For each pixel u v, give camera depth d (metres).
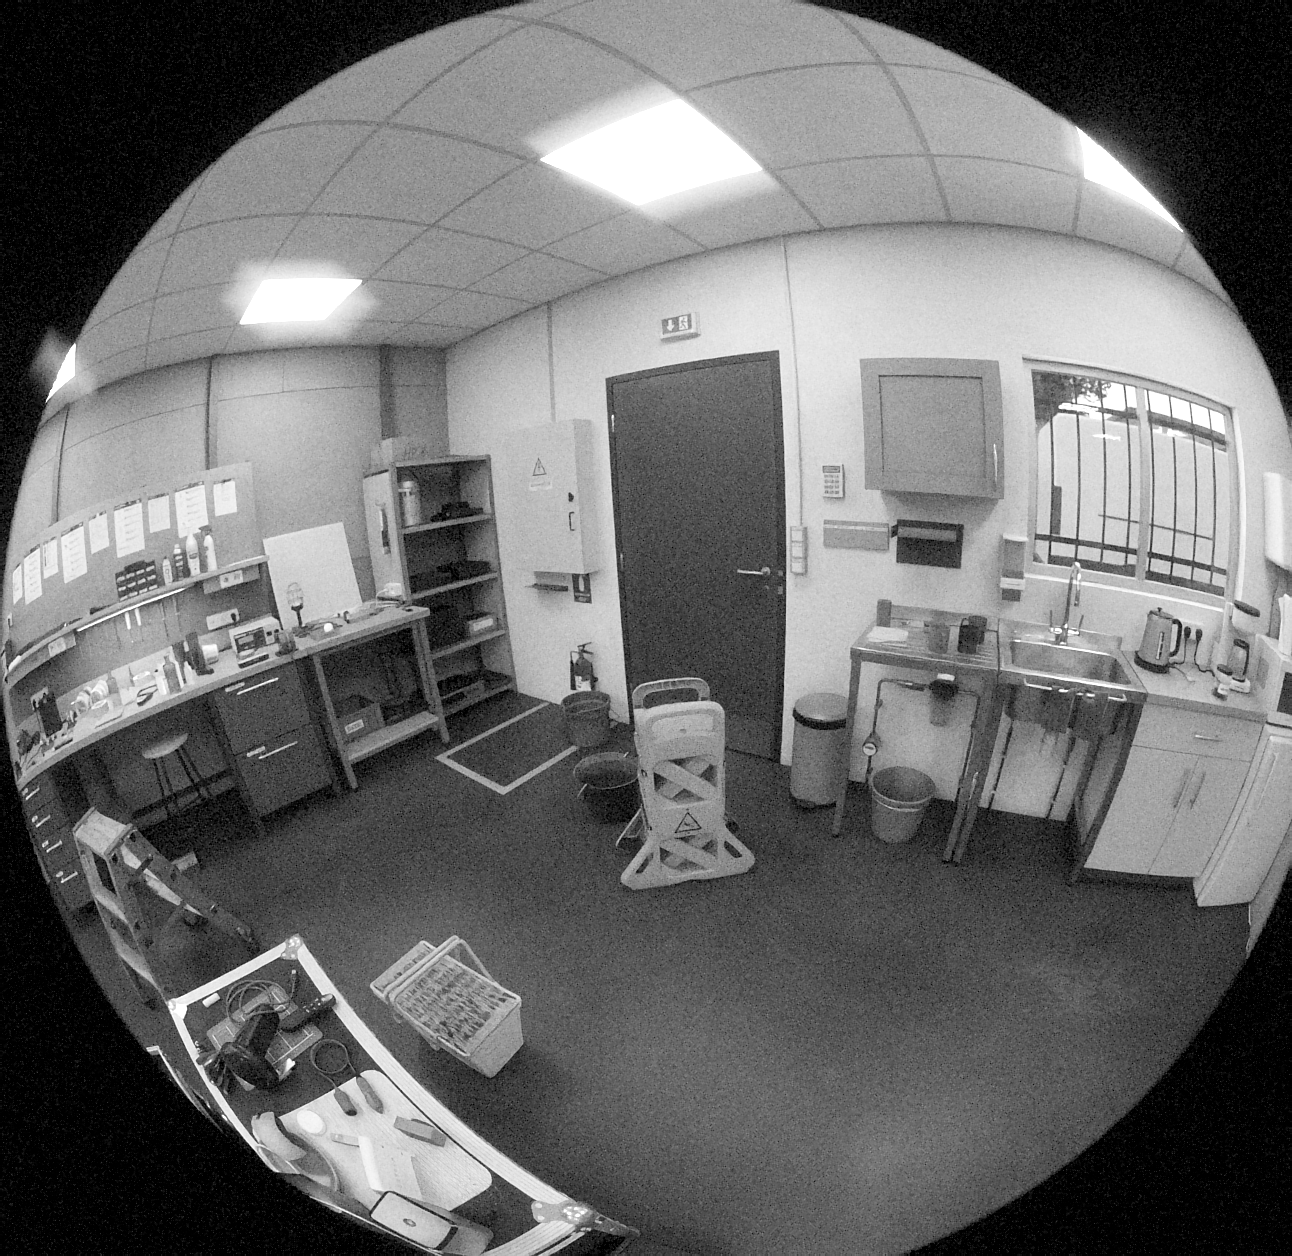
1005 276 1.397
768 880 1.905
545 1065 1.127
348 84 0.329
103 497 1.445
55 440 0.864
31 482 0.697
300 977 0.632
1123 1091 0.443
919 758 2.288
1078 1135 0.392
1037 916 1.421
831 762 2.248
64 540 1.174
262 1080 0.350
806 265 1.864
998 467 1.506
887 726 2.345
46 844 0.635
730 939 1.625
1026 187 0.894
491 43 0.405
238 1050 0.349
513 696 3.822
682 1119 0.950
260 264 1.180
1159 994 0.764
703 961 1.536
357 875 1.890
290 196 0.819
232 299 1.342
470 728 3.321
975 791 1.691
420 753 2.991
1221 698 1.027
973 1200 0.381
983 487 1.561
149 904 1.284
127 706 1.461
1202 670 1.275
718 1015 1.312
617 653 3.189
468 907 1.781
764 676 2.663
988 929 1.442
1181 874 1.153
